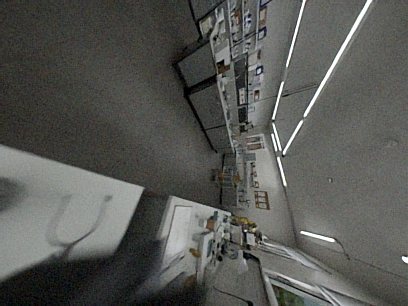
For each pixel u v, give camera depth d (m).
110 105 1.028
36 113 0.655
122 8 1.188
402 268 1.169
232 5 2.941
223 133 3.238
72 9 0.823
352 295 1.295
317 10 2.170
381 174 1.303
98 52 0.962
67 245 0.224
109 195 0.292
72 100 0.798
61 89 0.751
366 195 1.478
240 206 4.592
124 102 1.154
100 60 0.973
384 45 1.211
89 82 0.893
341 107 1.772
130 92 1.223
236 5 3.123
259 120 6.580
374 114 1.338
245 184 5.517
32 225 0.191
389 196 1.242
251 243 1.667
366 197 1.479
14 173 0.178
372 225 1.427
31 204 0.191
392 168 1.203
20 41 0.619
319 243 2.518
